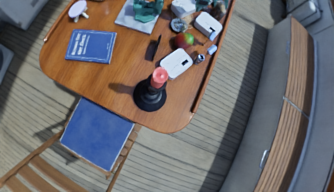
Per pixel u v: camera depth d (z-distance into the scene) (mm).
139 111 597
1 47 1113
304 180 951
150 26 624
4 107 1106
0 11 791
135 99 581
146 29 620
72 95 1248
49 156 1153
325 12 1161
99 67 590
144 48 627
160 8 557
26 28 1201
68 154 1188
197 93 641
